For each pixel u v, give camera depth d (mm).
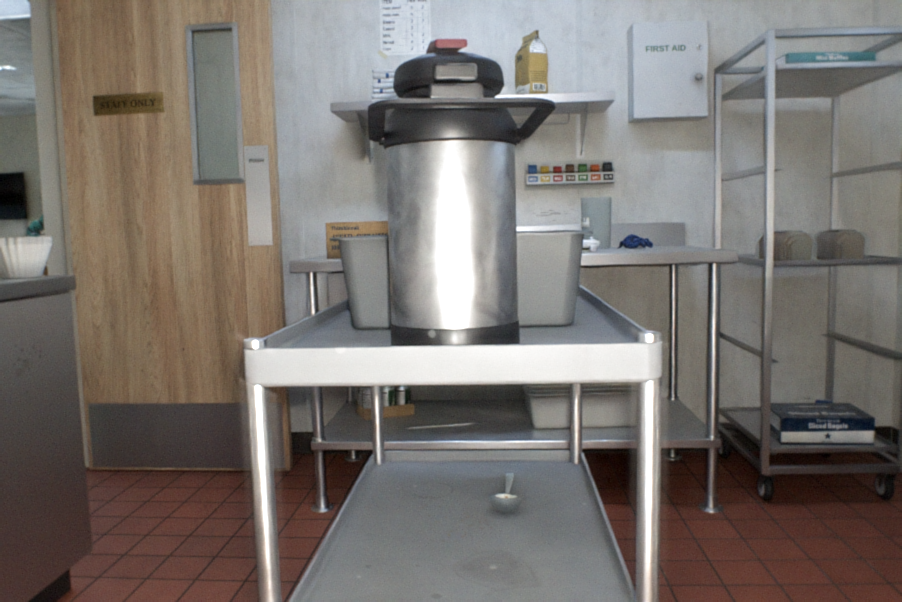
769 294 2397
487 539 1137
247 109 2853
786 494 2587
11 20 5616
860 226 2977
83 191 2937
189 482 2898
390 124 811
